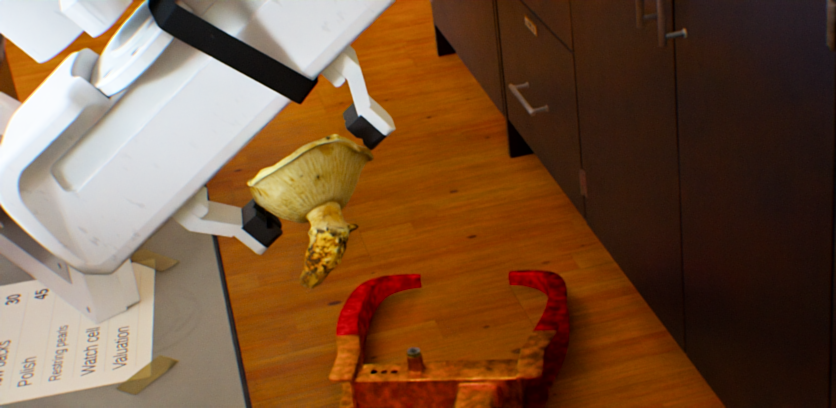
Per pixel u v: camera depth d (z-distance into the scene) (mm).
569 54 2357
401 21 3868
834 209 1476
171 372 806
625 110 2115
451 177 2940
